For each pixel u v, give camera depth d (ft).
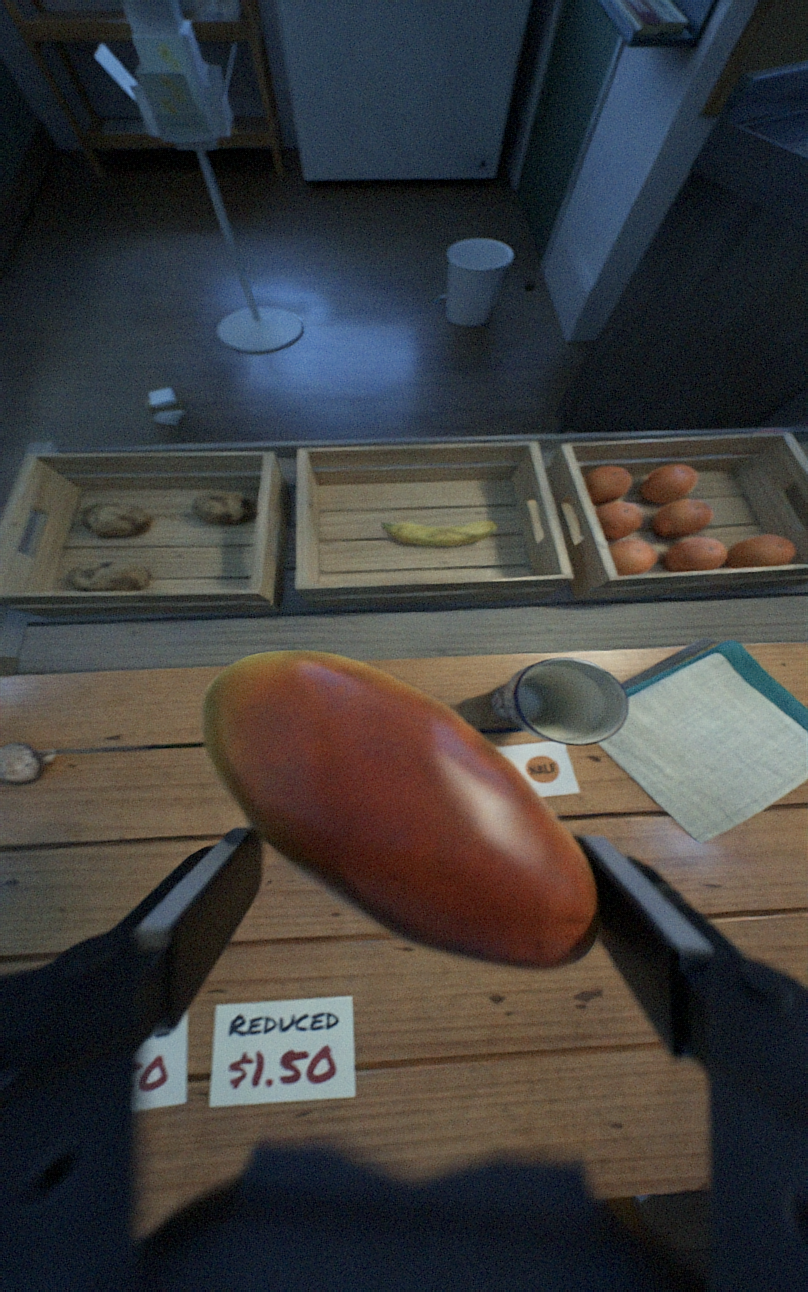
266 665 0.355
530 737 1.221
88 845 1.121
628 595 1.916
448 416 5.400
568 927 0.221
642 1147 0.899
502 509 2.115
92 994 0.167
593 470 1.991
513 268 6.614
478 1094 0.928
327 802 0.253
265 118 7.485
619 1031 0.971
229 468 1.958
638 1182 0.879
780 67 2.261
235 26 5.942
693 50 3.496
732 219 2.606
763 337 2.836
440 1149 0.894
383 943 1.030
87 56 6.795
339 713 0.294
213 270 6.515
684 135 3.867
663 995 0.199
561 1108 0.921
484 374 5.701
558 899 0.225
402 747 0.273
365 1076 0.937
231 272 6.500
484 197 7.393
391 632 1.884
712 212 2.661
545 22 5.970
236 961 1.014
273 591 1.799
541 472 1.836
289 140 7.884
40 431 5.233
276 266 6.570
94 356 5.756
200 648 1.847
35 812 1.133
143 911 0.235
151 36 3.281
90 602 1.683
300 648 1.851
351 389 5.567
